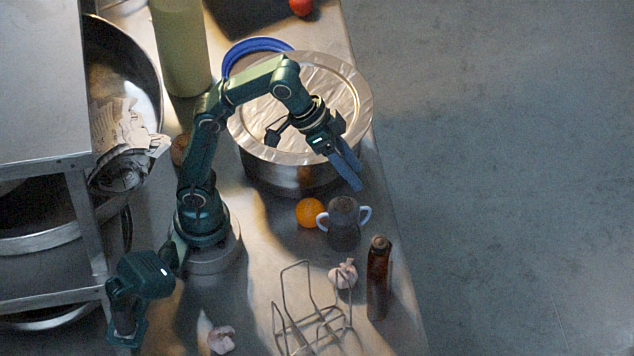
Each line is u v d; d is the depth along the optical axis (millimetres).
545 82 4183
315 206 2807
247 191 2905
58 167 2056
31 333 2715
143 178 2327
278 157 2755
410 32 4321
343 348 2674
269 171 2822
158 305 2745
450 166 4004
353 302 2735
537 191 3942
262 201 2888
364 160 2945
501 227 3872
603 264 3789
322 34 3164
